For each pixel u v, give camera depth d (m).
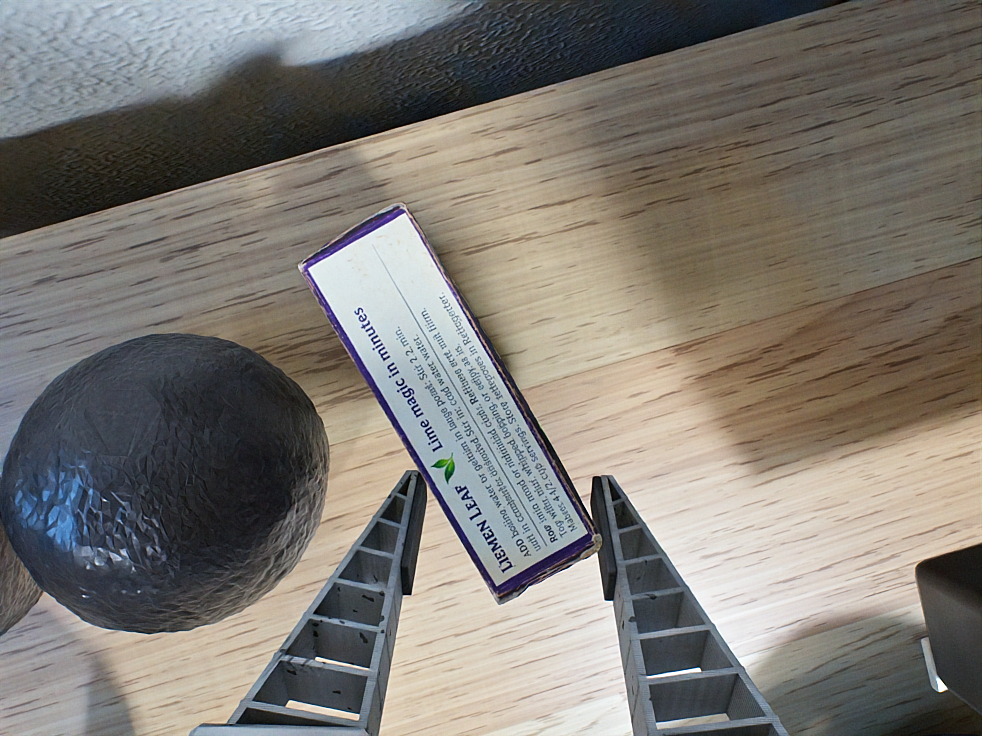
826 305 0.219
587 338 0.216
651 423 0.219
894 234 0.218
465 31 0.287
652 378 0.218
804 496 0.224
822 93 0.213
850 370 0.221
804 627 0.228
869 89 0.213
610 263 0.214
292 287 0.210
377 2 0.240
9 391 0.208
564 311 0.215
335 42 0.262
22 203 0.342
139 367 0.127
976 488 0.226
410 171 0.209
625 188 0.212
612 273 0.214
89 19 0.201
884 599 0.228
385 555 0.144
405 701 0.223
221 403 0.129
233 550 0.130
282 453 0.137
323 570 0.218
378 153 0.208
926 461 0.225
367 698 0.114
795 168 0.214
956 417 0.224
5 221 0.362
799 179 0.215
